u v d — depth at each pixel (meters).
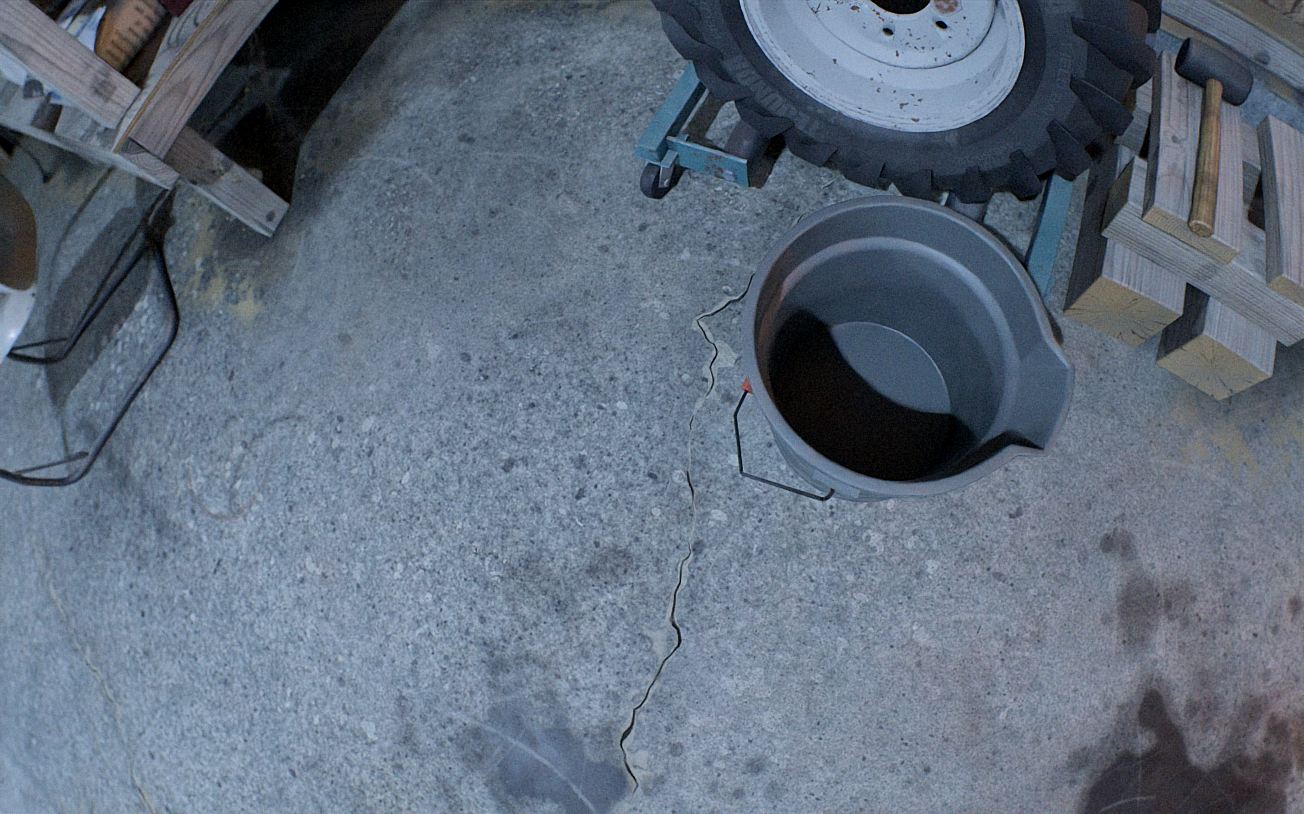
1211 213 0.499
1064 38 0.422
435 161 1.140
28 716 1.138
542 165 1.071
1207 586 0.652
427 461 0.981
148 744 1.003
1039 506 0.750
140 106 0.772
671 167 0.941
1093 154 0.820
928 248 0.636
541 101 1.114
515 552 0.910
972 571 0.754
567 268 1.004
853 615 0.780
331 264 1.142
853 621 0.778
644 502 0.883
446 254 1.072
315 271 1.150
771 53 0.692
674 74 1.057
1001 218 0.853
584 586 0.874
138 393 1.230
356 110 1.252
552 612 0.876
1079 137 0.519
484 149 1.116
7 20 0.498
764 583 0.818
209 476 1.102
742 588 0.824
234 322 1.183
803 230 0.602
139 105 0.773
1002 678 0.709
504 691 0.864
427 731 0.875
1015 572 0.738
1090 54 0.418
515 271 1.027
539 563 0.898
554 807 0.805
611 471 0.905
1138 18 0.367
